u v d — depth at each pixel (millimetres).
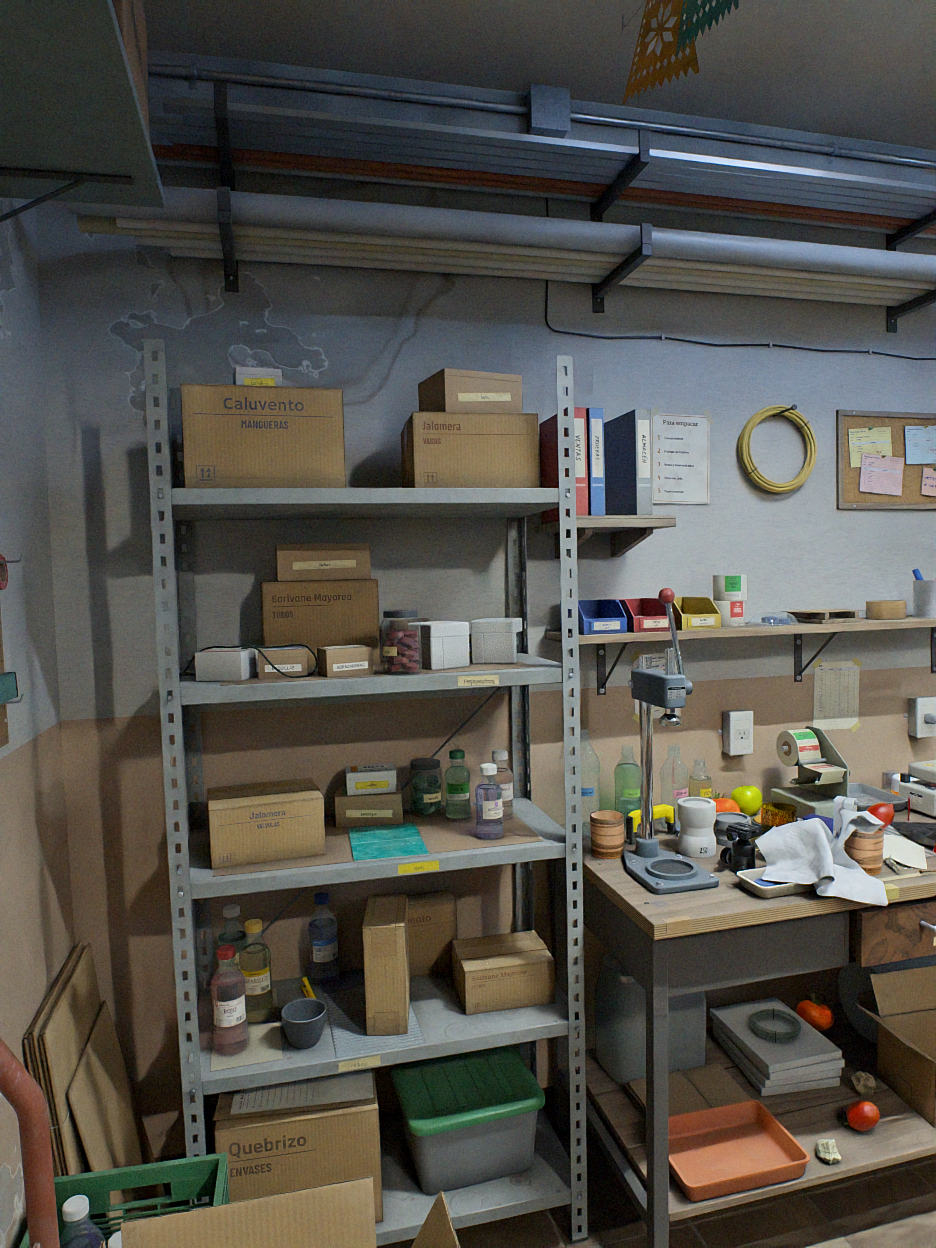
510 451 1597
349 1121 1554
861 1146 1638
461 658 1633
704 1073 1861
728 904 1472
